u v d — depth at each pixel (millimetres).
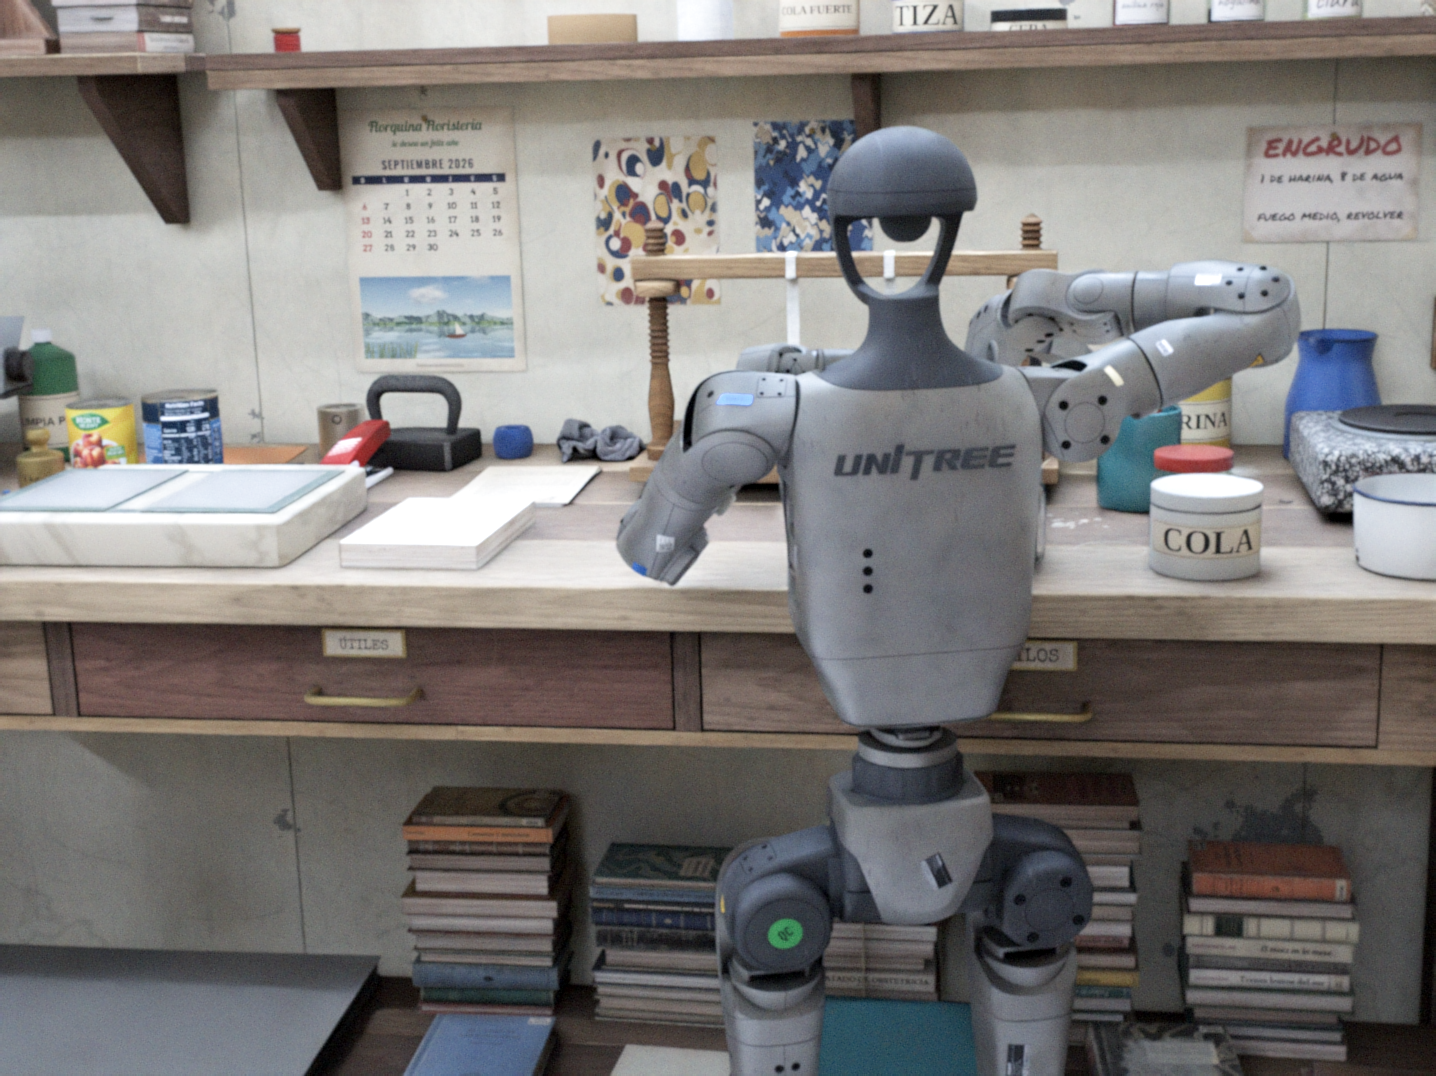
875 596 1576
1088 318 1685
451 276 2481
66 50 2274
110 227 2538
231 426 2577
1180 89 2296
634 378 2478
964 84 2332
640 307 2455
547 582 1822
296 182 2486
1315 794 2468
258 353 2547
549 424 2509
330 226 2493
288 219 2499
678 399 2475
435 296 2491
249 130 2480
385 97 2443
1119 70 2302
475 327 2492
